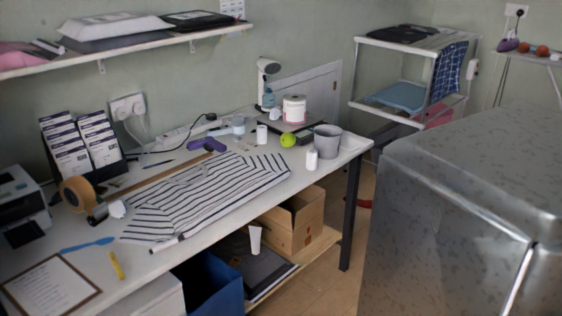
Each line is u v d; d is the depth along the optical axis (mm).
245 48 2054
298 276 2146
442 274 1351
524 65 3112
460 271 1281
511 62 3169
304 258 1982
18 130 1410
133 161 1646
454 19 3354
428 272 1404
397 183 1446
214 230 1283
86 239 1237
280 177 1500
